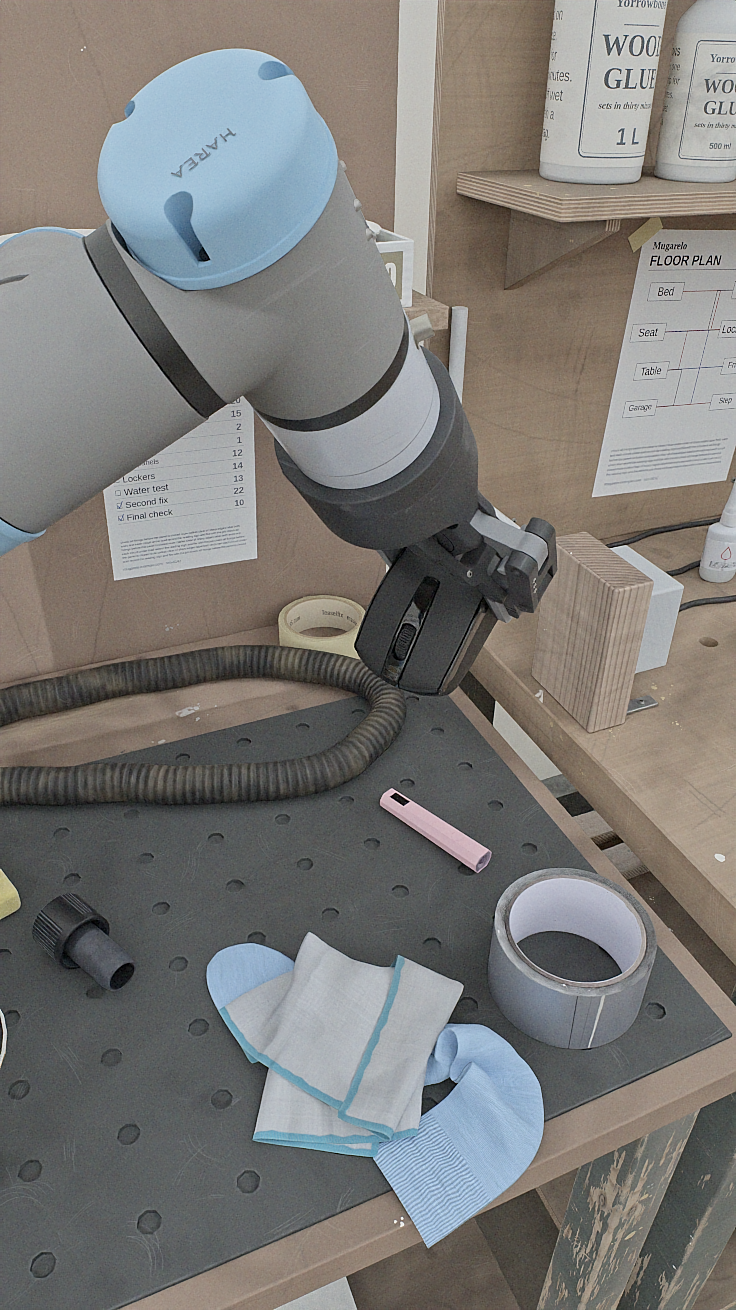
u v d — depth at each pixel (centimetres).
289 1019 57.6
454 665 47.4
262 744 83.6
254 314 25.4
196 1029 59.9
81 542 87.2
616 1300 83.0
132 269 24.7
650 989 62.4
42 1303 46.2
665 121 78.4
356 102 76.2
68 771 75.3
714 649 93.7
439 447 34.2
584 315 95.8
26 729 85.7
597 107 72.8
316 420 30.5
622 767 78.4
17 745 83.7
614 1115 55.4
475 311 90.5
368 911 67.8
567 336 96.3
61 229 37.3
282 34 71.4
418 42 110.6
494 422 98.4
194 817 75.7
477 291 89.5
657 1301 94.0
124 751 83.2
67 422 25.8
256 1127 53.9
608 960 64.3
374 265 27.5
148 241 23.4
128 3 66.3
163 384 26.0
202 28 69.0
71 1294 46.6
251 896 68.9
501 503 104.6
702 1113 79.0
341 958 60.7
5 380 25.3
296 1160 52.6
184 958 64.4
